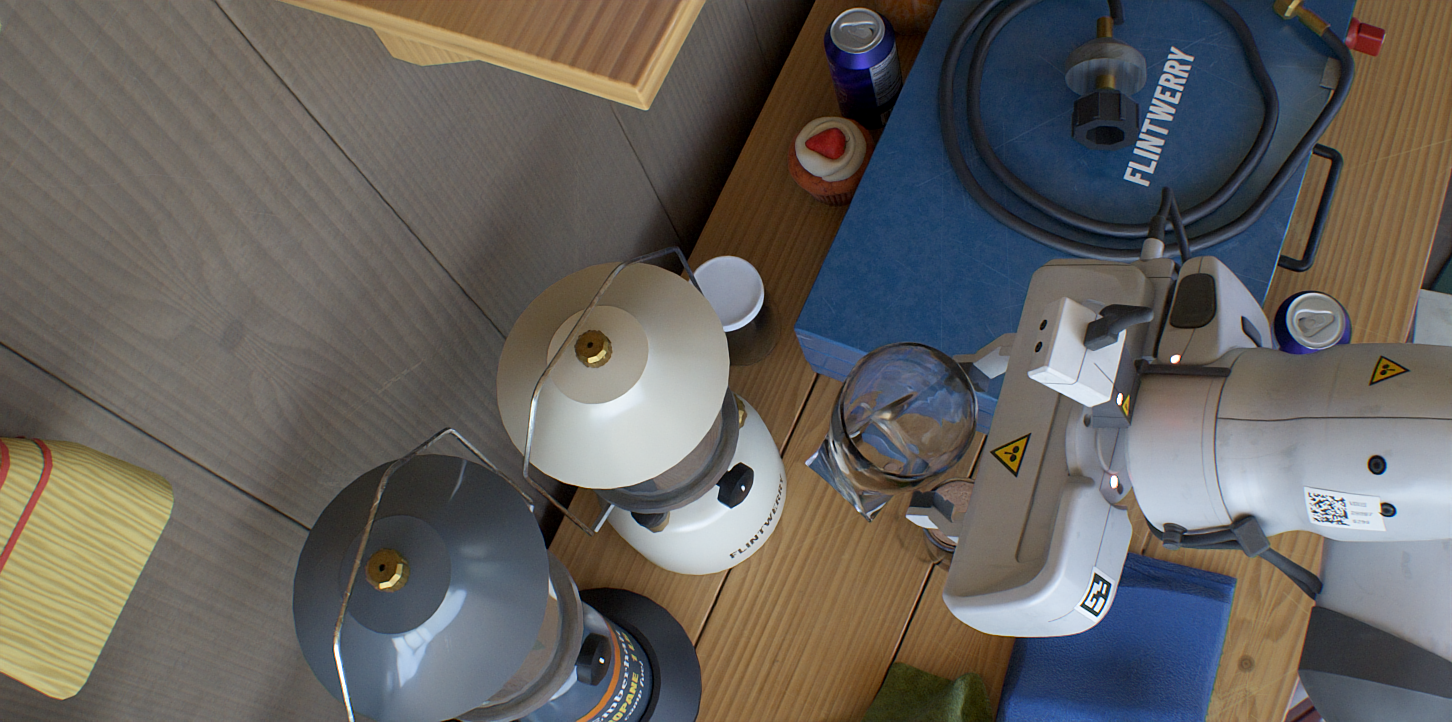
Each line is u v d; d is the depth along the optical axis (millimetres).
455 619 776
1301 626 1077
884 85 1237
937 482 1174
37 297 622
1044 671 1084
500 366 967
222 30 679
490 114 941
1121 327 607
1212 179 1115
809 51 1345
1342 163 1171
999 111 1170
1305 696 1687
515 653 781
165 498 625
